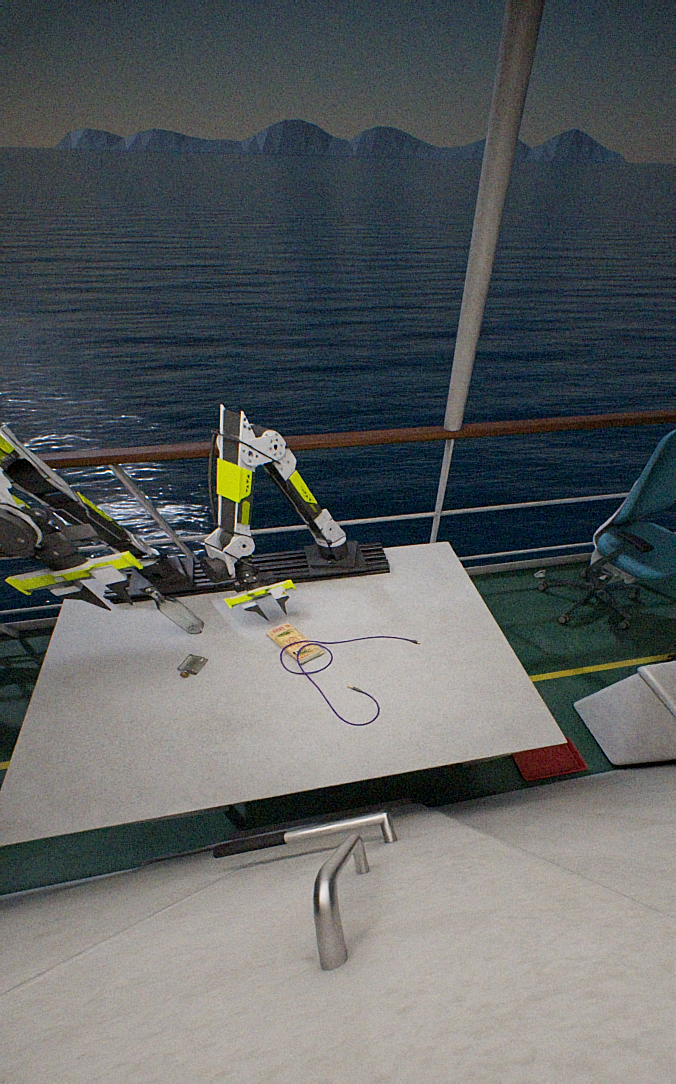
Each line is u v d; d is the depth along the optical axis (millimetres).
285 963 181
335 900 185
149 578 891
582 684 1829
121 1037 142
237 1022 137
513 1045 99
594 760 1598
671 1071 83
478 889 236
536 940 155
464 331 984
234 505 626
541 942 152
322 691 788
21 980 232
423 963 154
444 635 886
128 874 798
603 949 138
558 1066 90
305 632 884
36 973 240
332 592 966
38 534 426
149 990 180
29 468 522
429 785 1524
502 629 2034
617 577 1859
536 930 164
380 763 697
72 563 482
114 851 1363
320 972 164
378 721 749
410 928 194
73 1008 176
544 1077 87
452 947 163
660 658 1931
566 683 1831
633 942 139
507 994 122
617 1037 95
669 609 2145
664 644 1989
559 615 2103
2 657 1870
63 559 472
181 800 652
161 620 900
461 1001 123
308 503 736
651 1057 87
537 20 587
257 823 1427
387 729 738
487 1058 97
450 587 985
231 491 608
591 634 2023
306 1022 128
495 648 865
